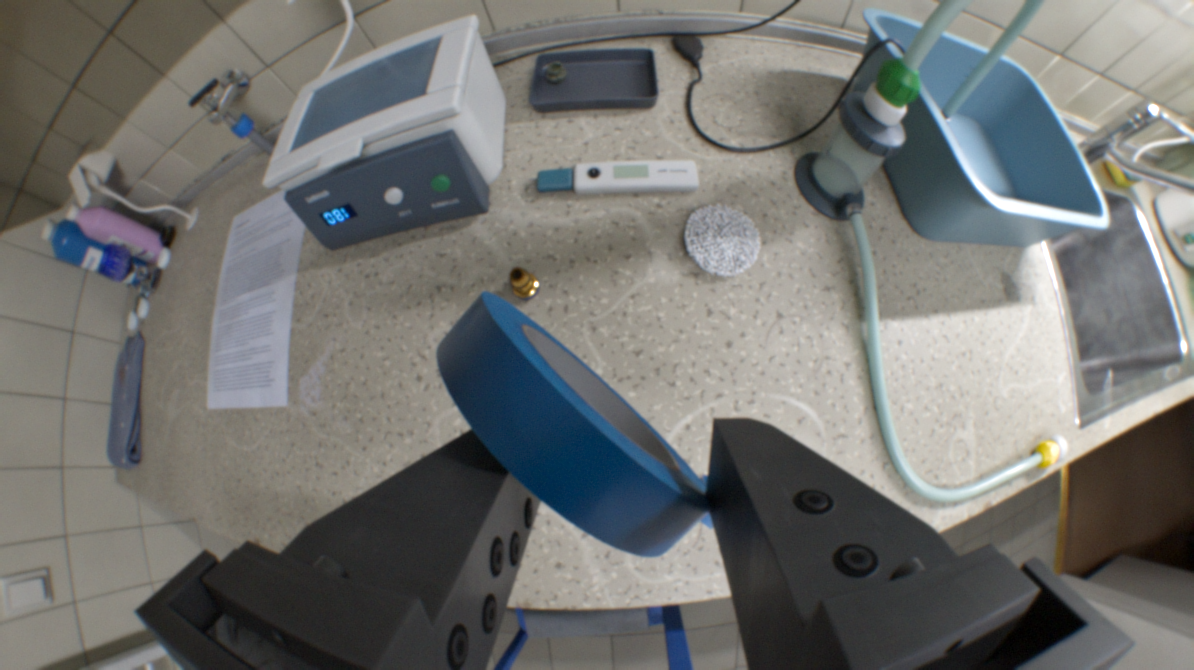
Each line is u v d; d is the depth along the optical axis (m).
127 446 0.388
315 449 0.341
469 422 0.084
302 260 0.384
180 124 0.307
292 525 0.330
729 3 0.331
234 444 0.358
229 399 0.369
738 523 0.074
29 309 0.233
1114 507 0.690
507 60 0.391
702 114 0.355
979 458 0.258
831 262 0.315
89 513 0.317
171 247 0.464
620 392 0.318
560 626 0.856
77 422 0.331
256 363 0.369
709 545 0.288
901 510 0.055
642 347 0.322
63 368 0.308
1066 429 0.231
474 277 0.349
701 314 0.321
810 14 0.319
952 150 0.189
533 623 0.864
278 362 0.364
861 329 0.301
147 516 0.477
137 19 0.133
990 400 0.266
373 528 0.060
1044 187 0.230
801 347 0.306
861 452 0.284
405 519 0.064
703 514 0.097
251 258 0.401
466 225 0.360
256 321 0.380
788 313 0.312
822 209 0.319
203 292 0.414
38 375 0.251
